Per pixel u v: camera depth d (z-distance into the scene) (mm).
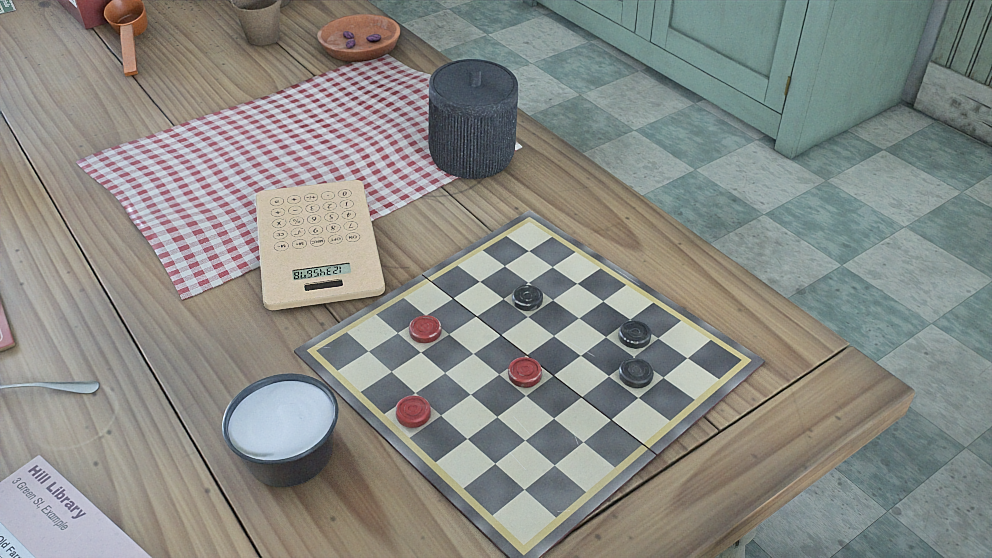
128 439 749
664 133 2429
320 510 696
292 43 1258
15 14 1336
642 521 685
